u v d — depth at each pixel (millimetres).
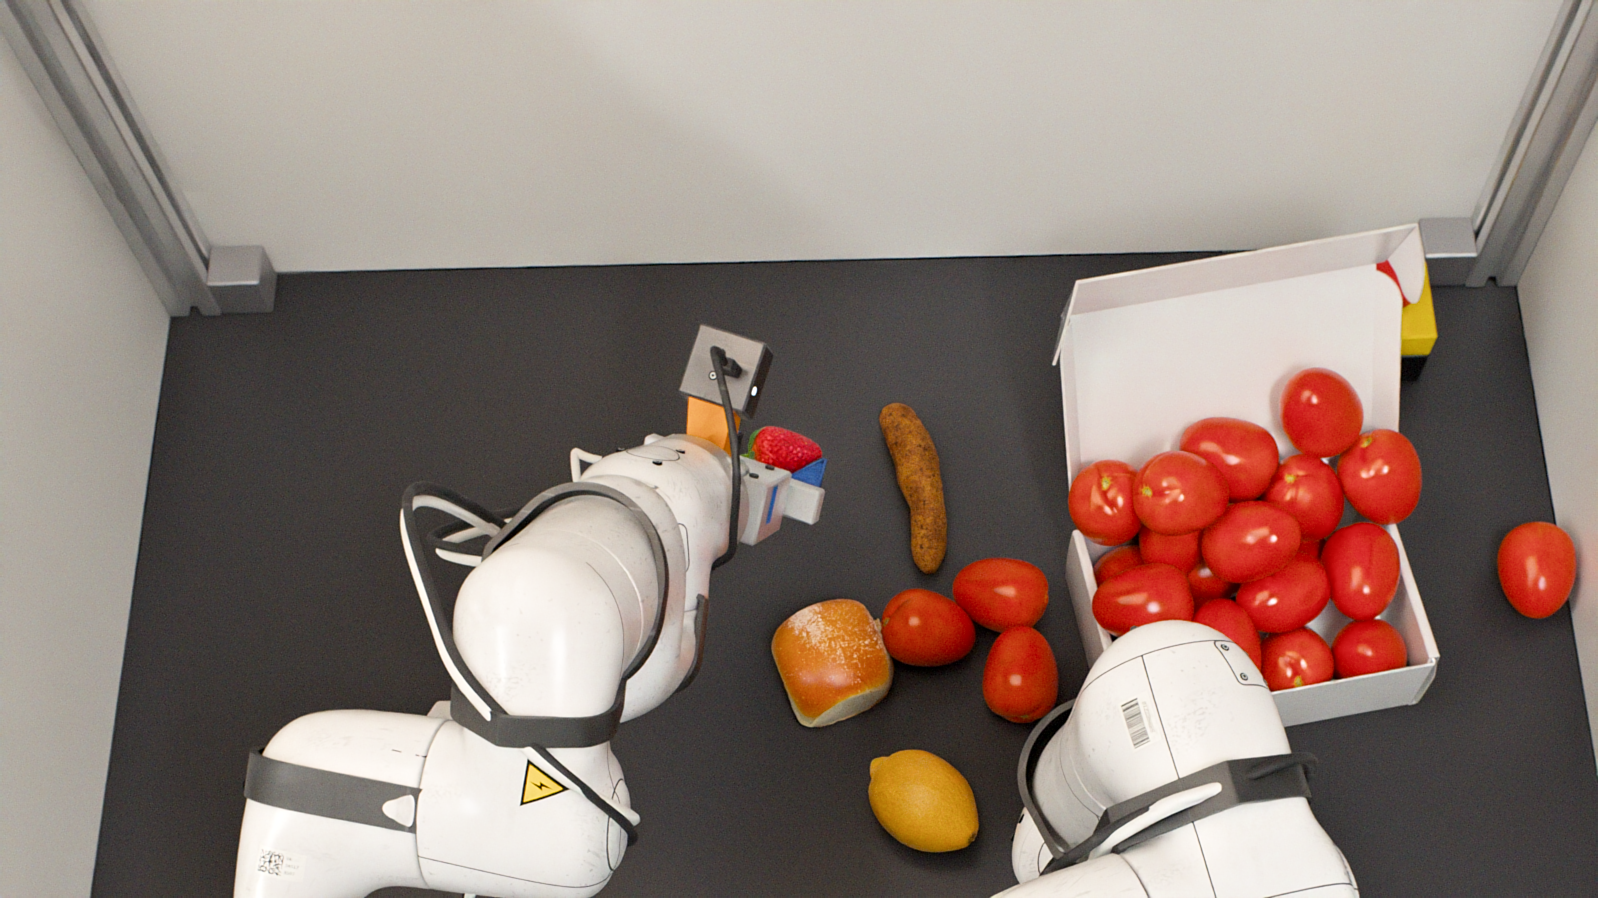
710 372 1047
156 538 1336
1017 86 1249
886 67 1231
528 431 1364
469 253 1399
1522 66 1240
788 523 1334
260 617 1313
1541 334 1347
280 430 1367
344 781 807
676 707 1284
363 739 817
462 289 1409
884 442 1357
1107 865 713
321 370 1385
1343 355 1216
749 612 1309
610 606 793
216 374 1385
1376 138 1302
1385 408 1230
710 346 1046
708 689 1289
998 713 1252
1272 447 1198
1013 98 1260
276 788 810
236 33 1194
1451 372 1372
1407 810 1251
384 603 1316
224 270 1374
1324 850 706
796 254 1407
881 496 1341
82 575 1239
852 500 1340
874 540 1328
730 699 1286
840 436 1359
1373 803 1253
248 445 1363
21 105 1165
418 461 1356
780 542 1329
